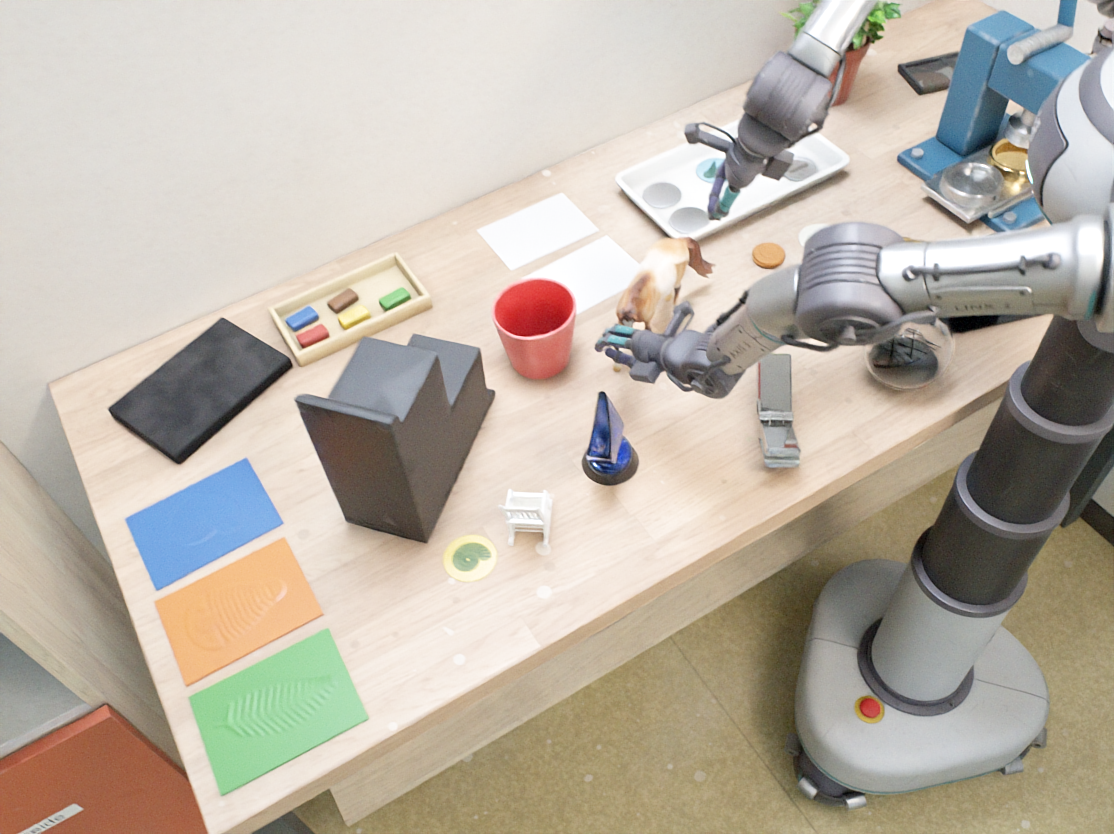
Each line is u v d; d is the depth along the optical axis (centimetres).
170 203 123.8
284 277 141.0
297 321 133.2
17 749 117.9
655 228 141.8
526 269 138.6
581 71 143.3
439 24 126.2
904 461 194.6
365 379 99.8
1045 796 174.9
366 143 132.7
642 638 175.7
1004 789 176.2
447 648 103.9
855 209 140.9
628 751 185.6
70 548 141.6
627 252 139.1
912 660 150.3
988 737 156.5
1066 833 170.9
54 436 139.2
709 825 176.3
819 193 143.6
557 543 110.8
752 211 140.1
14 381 129.7
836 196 143.0
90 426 126.8
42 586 118.7
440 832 179.2
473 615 106.0
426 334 132.3
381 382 99.4
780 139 91.3
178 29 109.8
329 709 100.4
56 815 128.5
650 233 141.2
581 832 177.3
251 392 126.0
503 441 120.2
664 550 109.1
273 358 129.0
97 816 134.0
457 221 146.1
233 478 119.5
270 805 95.4
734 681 192.5
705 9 147.5
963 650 143.2
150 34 108.7
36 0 100.6
